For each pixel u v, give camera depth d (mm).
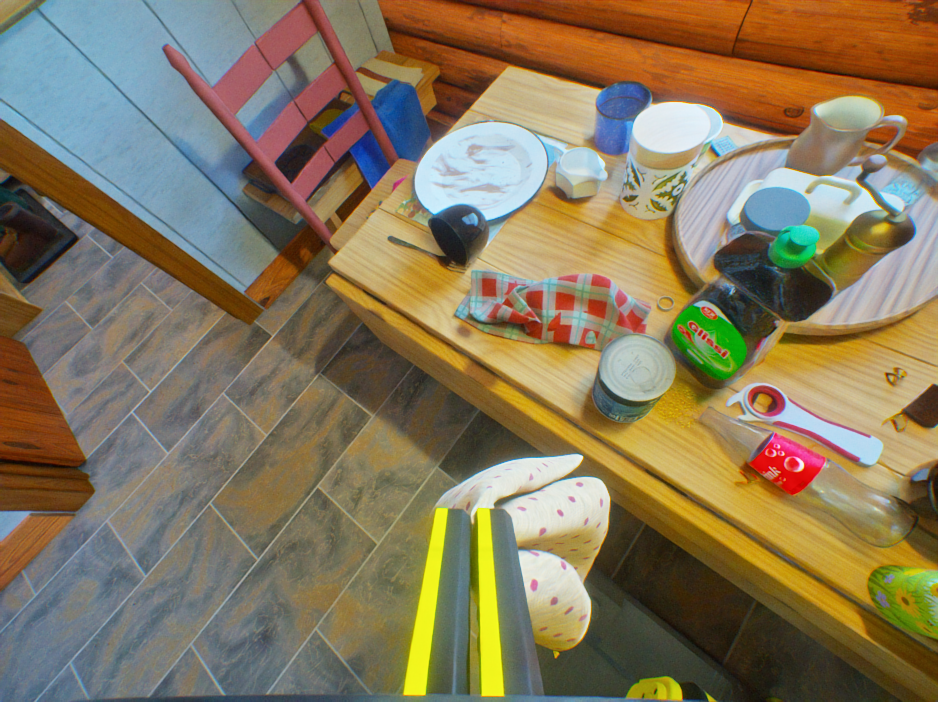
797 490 468
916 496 436
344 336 1639
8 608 1486
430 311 712
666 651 906
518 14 1230
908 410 503
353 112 1374
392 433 1440
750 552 512
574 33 1163
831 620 498
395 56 1532
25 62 949
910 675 480
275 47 940
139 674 1306
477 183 792
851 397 530
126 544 1487
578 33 1157
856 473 498
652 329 618
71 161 1078
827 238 547
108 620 1393
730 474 524
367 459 1423
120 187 1179
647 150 578
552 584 127
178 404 1680
